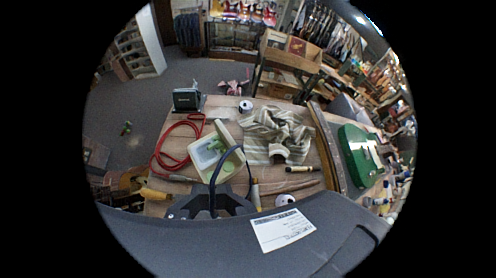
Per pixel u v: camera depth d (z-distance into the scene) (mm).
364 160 284
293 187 231
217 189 74
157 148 217
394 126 2357
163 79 1584
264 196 214
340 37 1619
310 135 312
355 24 989
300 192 243
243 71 2071
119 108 1087
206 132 276
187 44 1577
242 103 313
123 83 1376
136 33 676
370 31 751
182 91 251
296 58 938
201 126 266
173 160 222
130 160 835
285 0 1564
